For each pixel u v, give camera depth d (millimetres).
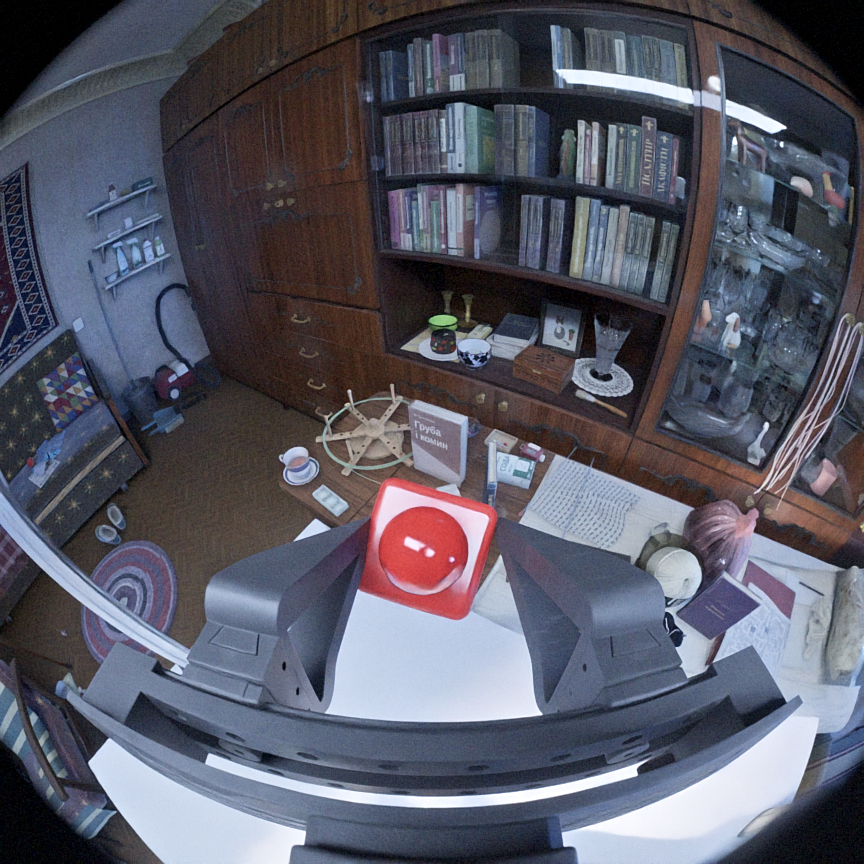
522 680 330
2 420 986
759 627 534
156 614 1081
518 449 1093
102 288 1605
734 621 510
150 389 2083
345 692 323
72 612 962
